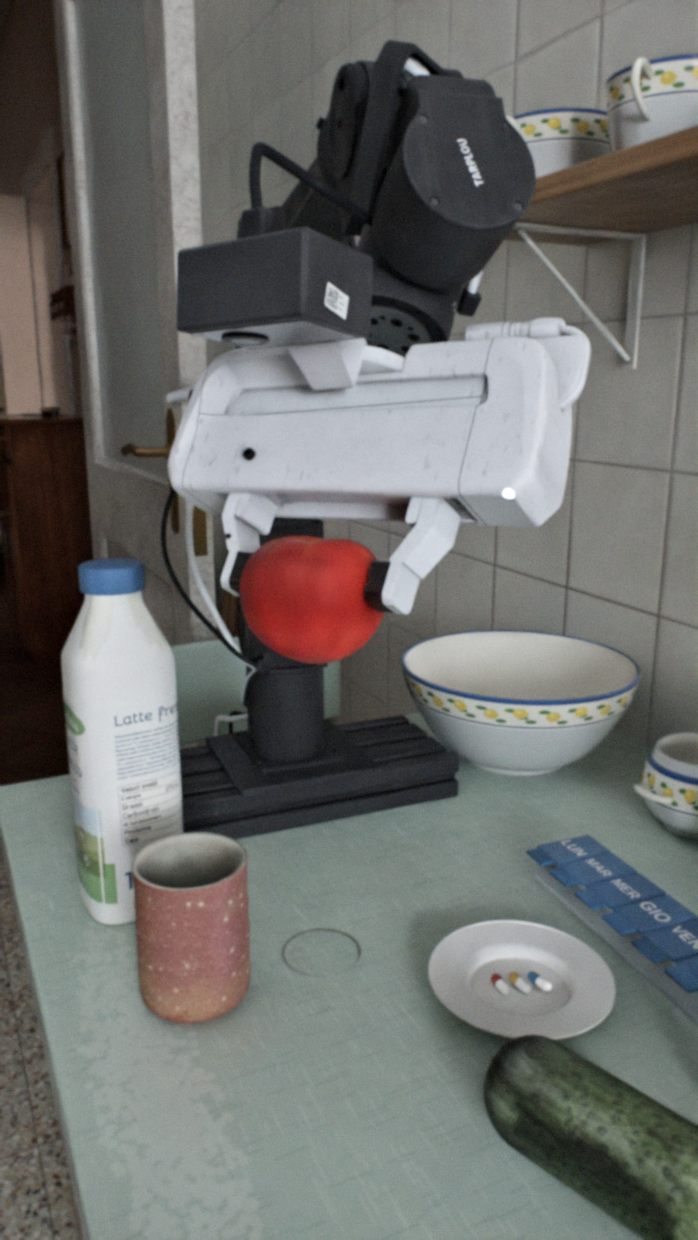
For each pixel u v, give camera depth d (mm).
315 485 401
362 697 1627
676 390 887
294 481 408
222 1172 443
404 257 392
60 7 1862
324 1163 448
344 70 435
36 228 4759
